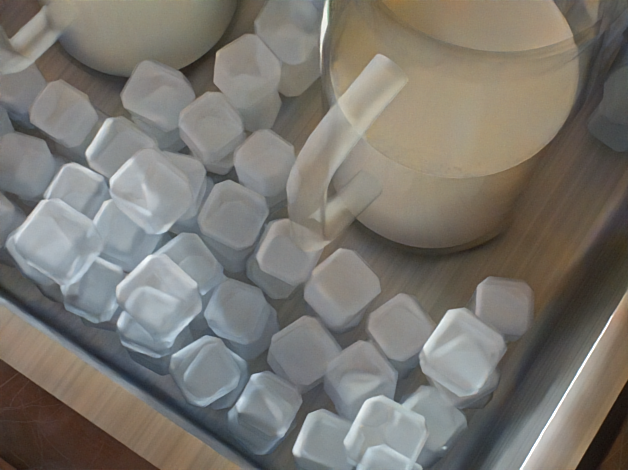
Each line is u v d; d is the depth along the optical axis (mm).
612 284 366
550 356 390
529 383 395
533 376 397
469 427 421
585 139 458
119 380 355
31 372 330
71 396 328
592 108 463
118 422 326
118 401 328
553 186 452
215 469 321
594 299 379
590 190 451
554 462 322
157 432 325
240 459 370
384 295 437
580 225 447
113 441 423
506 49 373
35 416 426
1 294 406
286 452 418
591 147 457
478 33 374
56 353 332
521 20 376
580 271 437
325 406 424
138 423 326
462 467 412
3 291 433
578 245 444
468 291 438
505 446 363
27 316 370
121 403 327
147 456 323
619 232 417
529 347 429
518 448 342
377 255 443
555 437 324
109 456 421
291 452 418
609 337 334
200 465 322
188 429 338
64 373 330
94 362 363
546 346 411
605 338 333
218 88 466
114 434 325
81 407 327
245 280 439
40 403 427
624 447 363
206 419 421
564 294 435
